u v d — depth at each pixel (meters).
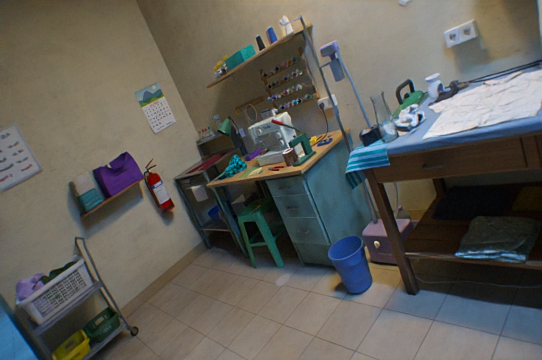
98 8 3.592
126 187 3.428
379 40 2.137
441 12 1.831
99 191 3.506
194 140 4.181
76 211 3.368
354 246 2.296
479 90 1.654
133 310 3.634
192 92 3.880
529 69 1.586
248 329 2.431
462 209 1.938
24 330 3.056
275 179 2.492
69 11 3.424
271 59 2.835
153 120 3.872
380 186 1.804
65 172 3.329
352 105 2.493
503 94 1.469
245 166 3.033
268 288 2.766
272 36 2.533
